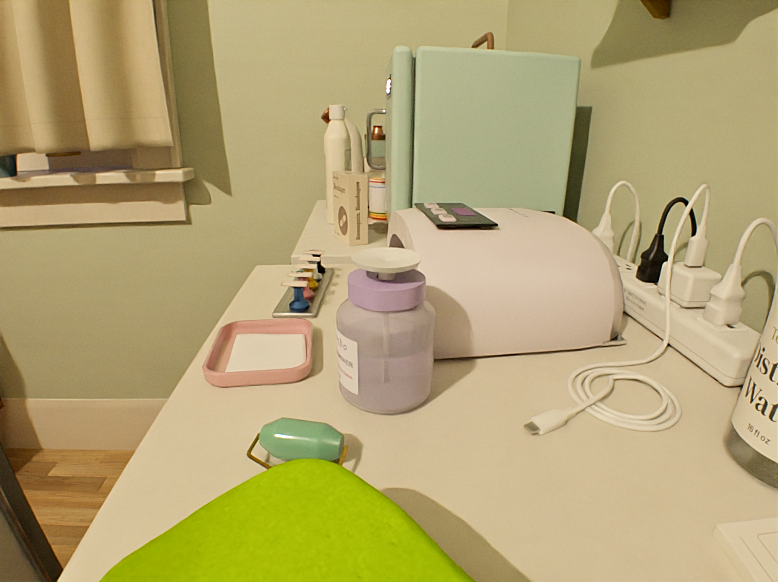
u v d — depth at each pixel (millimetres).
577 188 663
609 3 539
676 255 450
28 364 1122
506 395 281
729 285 299
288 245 1072
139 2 770
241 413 259
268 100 944
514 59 522
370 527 127
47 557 529
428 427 250
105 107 773
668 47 437
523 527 185
